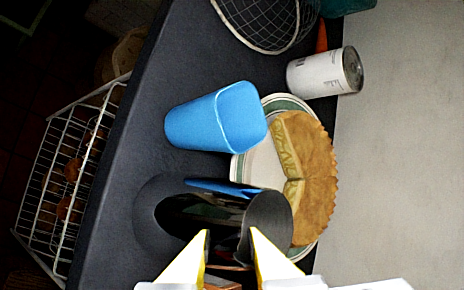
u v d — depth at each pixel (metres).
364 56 0.668
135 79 0.359
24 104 0.970
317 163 0.512
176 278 0.139
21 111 0.962
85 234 0.305
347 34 0.723
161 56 0.365
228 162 0.431
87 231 0.304
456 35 0.525
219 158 0.420
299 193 0.475
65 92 1.079
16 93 0.950
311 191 0.493
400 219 0.497
